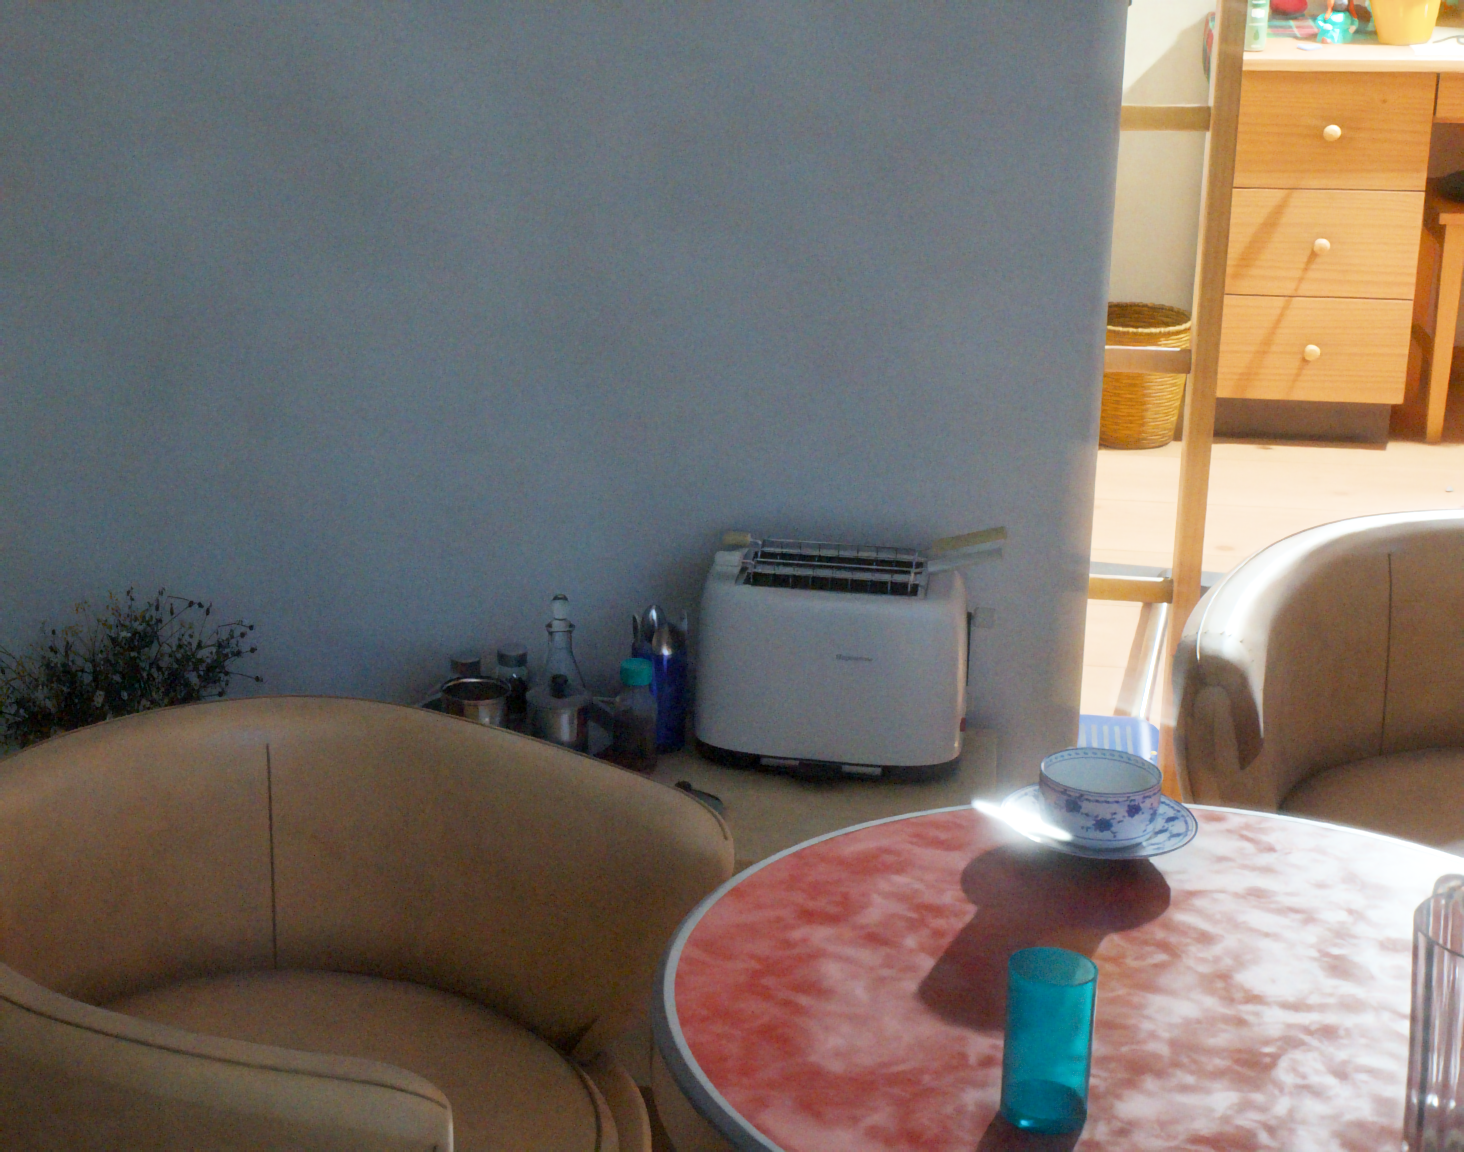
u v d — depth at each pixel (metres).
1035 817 2.284
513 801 2.521
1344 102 5.158
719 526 3.076
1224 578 2.894
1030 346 2.921
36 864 2.503
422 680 3.233
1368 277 5.241
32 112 3.151
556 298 3.048
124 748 2.572
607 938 2.461
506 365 3.087
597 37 2.948
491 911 2.557
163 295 3.175
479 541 3.160
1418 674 3.013
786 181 2.939
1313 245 5.227
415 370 3.118
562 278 3.039
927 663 2.865
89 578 3.312
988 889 2.191
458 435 3.128
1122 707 4.233
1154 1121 1.863
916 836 2.285
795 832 2.816
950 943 2.110
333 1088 2.002
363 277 3.102
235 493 3.226
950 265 2.918
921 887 2.199
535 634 3.176
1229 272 5.308
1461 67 5.061
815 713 2.908
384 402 3.140
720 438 3.045
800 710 2.913
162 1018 2.564
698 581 3.102
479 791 2.544
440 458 3.142
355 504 3.188
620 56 2.947
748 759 2.951
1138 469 5.293
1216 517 5.021
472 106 3.008
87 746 2.560
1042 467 2.957
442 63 3.002
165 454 3.235
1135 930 2.117
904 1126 1.870
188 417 3.213
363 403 3.148
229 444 3.209
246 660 3.288
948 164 2.887
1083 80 2.825
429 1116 1.996
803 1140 1.859
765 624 2.900
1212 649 2.718
